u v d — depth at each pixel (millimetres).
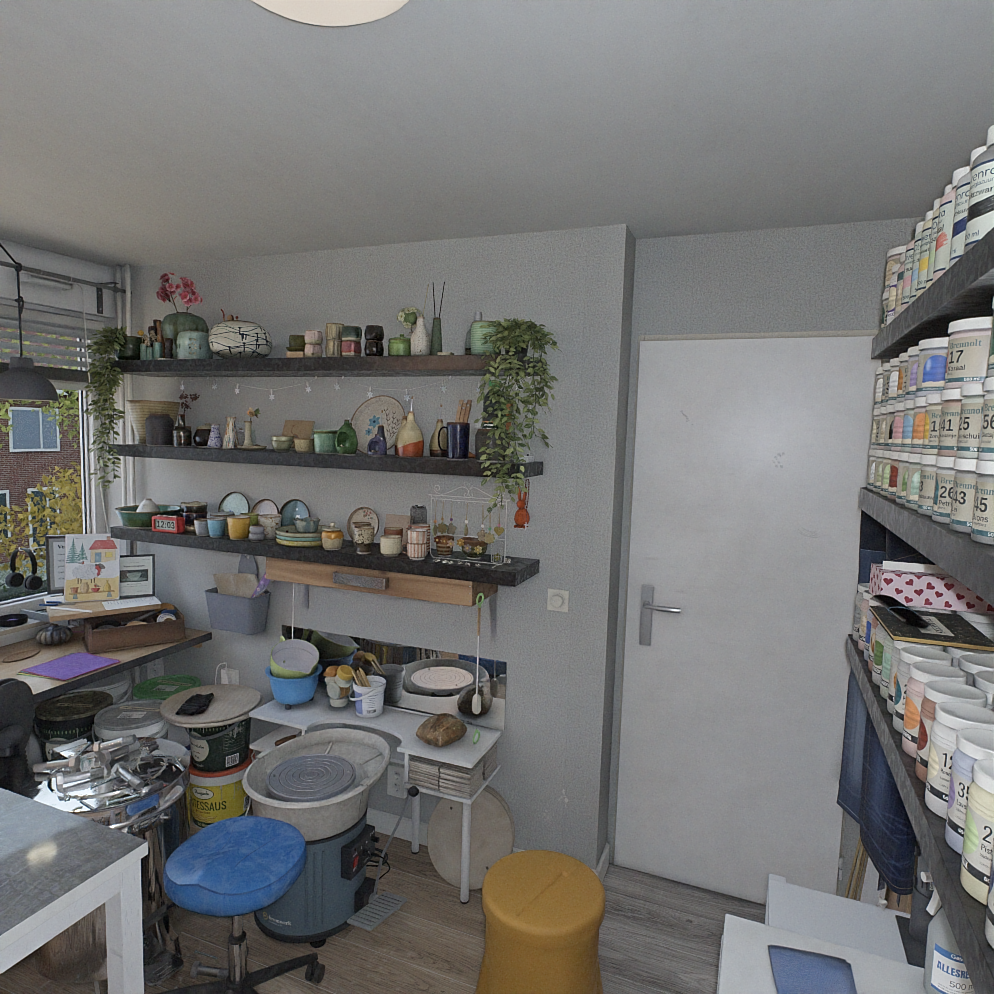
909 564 1498
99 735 2644
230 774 2812
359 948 2217
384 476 2722
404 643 2750
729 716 2452
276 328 2862
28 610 2942
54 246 2812
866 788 1858
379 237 2538
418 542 2413
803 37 1196
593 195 2022
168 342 2800
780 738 2392
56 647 2865
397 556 2478
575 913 1848
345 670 2740
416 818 2700
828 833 2358
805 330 2279
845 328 2234
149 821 1981
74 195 2160
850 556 2262
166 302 3079
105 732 2628
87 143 1748
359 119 1566
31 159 1868
